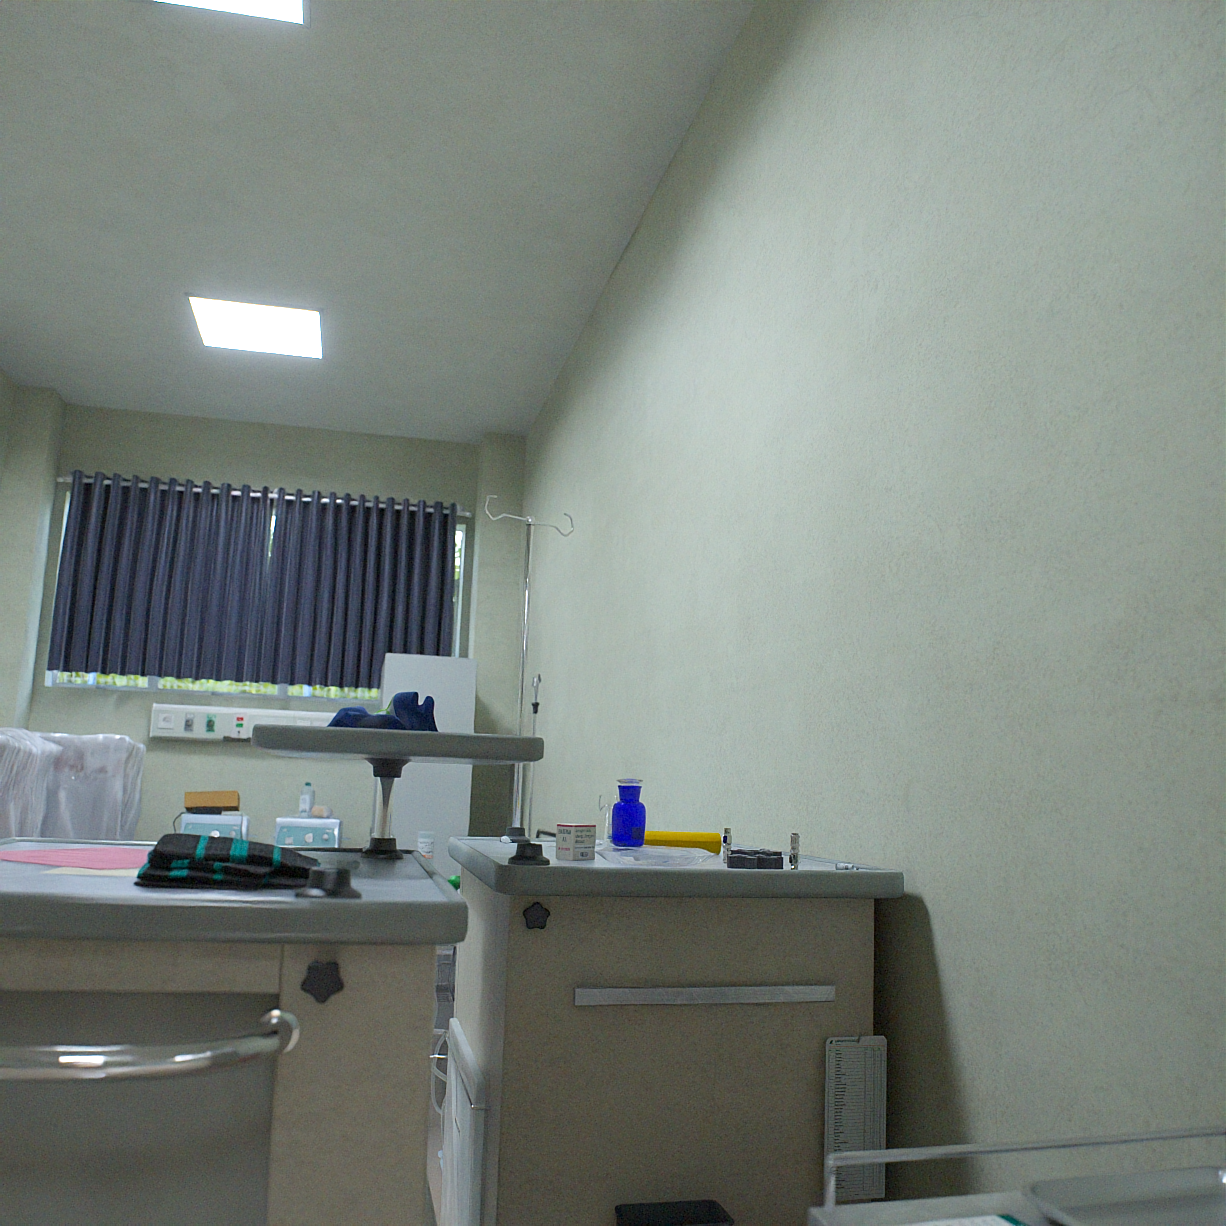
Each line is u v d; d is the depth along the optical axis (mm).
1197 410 1222
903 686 1857
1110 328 1382
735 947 1726
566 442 5266
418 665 5564
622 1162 1636
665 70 3192
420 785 5480
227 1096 1074
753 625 2590
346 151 3664
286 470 6553
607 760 3959
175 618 6118
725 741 2725
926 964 1714
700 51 3101
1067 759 1411
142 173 3820
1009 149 1637
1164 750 1238
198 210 4074
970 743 1640
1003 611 1580
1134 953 1259
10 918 987
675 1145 1658
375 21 3011
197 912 1026
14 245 4369
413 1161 1062
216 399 6168
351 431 6678
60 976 1012
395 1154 1059
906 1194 1712
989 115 1699
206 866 1179
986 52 1717
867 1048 1731
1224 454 1178
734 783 2639
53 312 5023
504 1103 1609
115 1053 930
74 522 6068
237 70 3237
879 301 2046
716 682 2826
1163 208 1295
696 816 2907
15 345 5431
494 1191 1612
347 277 4609
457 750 1515
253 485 6495
